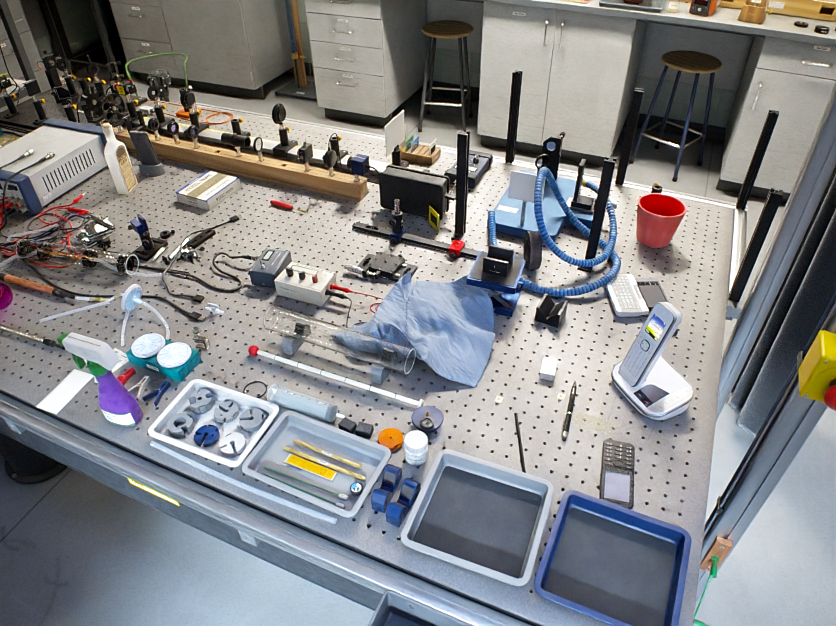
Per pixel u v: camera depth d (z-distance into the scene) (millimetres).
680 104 3796
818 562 1760
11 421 1112
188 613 1685
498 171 1718
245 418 1051
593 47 3131
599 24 3050
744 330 1344
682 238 1461
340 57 3767
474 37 4038
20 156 1608
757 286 1268
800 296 1670
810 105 2871
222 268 1395
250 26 4089
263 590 1736
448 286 1328
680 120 3851
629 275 1326
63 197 1654
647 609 803
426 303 1244
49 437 1074
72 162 1655
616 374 1107
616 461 973
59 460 1245
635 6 2918
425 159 1743
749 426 1984
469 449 1011
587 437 1025
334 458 993
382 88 3783
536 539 859
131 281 1364
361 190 1594
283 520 938
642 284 1321
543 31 3184
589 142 3455
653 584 829
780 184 3156
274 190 1656
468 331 1175
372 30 3571
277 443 1022
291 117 4185
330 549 894
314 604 1705
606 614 800
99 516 1915
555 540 866
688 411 1063
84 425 1057
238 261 1414
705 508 920
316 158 1737
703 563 1088
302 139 1890
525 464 987
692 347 1182
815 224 1602
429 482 933
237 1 3927
